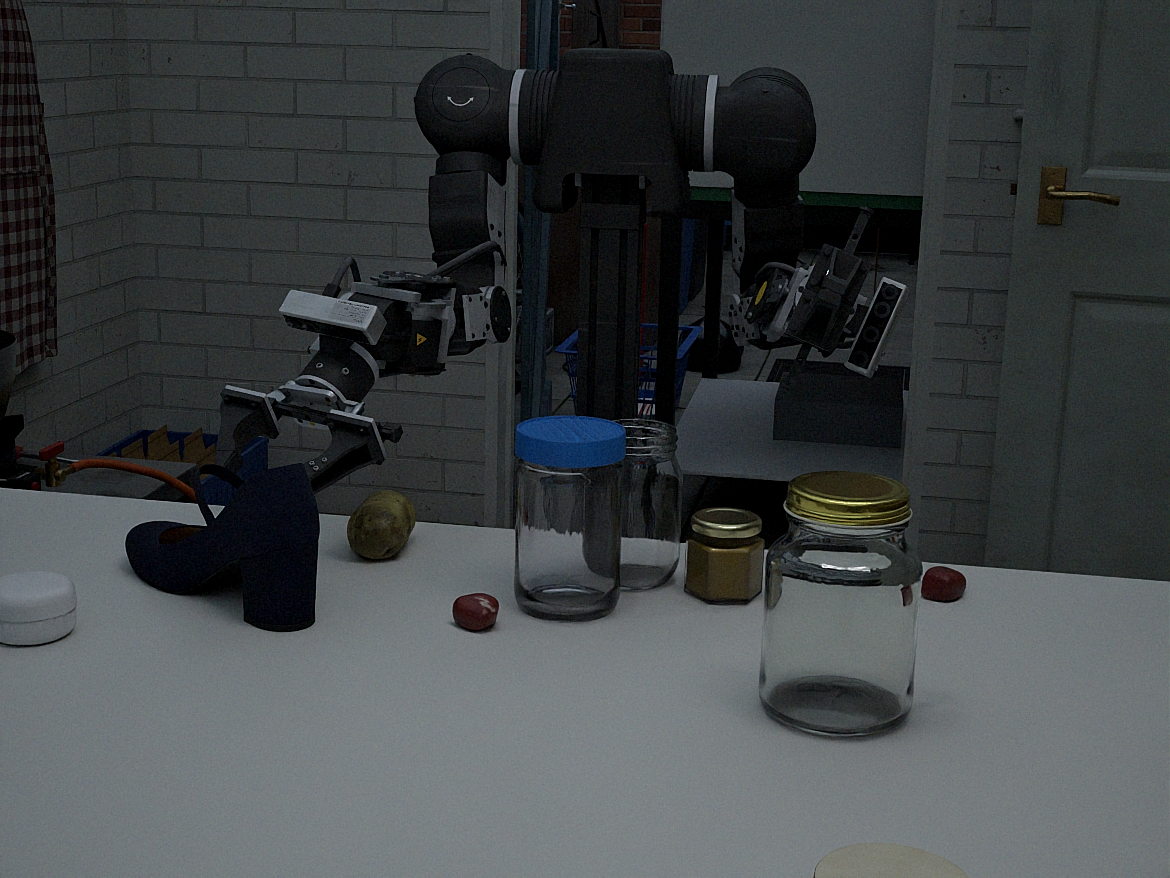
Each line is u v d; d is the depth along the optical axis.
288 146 3.610
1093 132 2.851
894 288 1.525
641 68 1.634
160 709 1.116
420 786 1.015
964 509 3.510
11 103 3.029
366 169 3.588
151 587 1.349
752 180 1.671
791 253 1.746
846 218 3.698
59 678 1.162
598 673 1.198
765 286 1.659
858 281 1.460
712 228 4.848
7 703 1.118
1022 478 3.012
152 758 1.043
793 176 1.669
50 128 3.328
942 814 0.997
